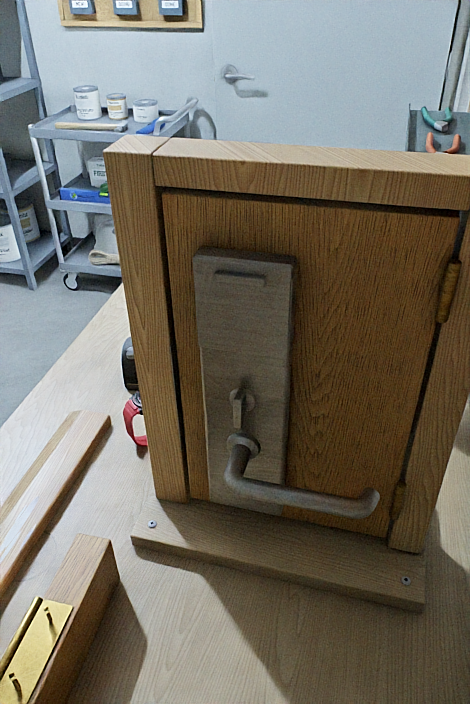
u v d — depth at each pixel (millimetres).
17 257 2909
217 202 429
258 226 432
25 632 495
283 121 2335
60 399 852
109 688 523
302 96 2256
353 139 2289
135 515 679
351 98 2204
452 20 1960
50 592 526
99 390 867
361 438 531
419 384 478
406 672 529
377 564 598
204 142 441
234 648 550
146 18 2411
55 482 700
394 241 411
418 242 406
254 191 417
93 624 552
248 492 497
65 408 835
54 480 703
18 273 2856
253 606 584
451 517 667
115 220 463
